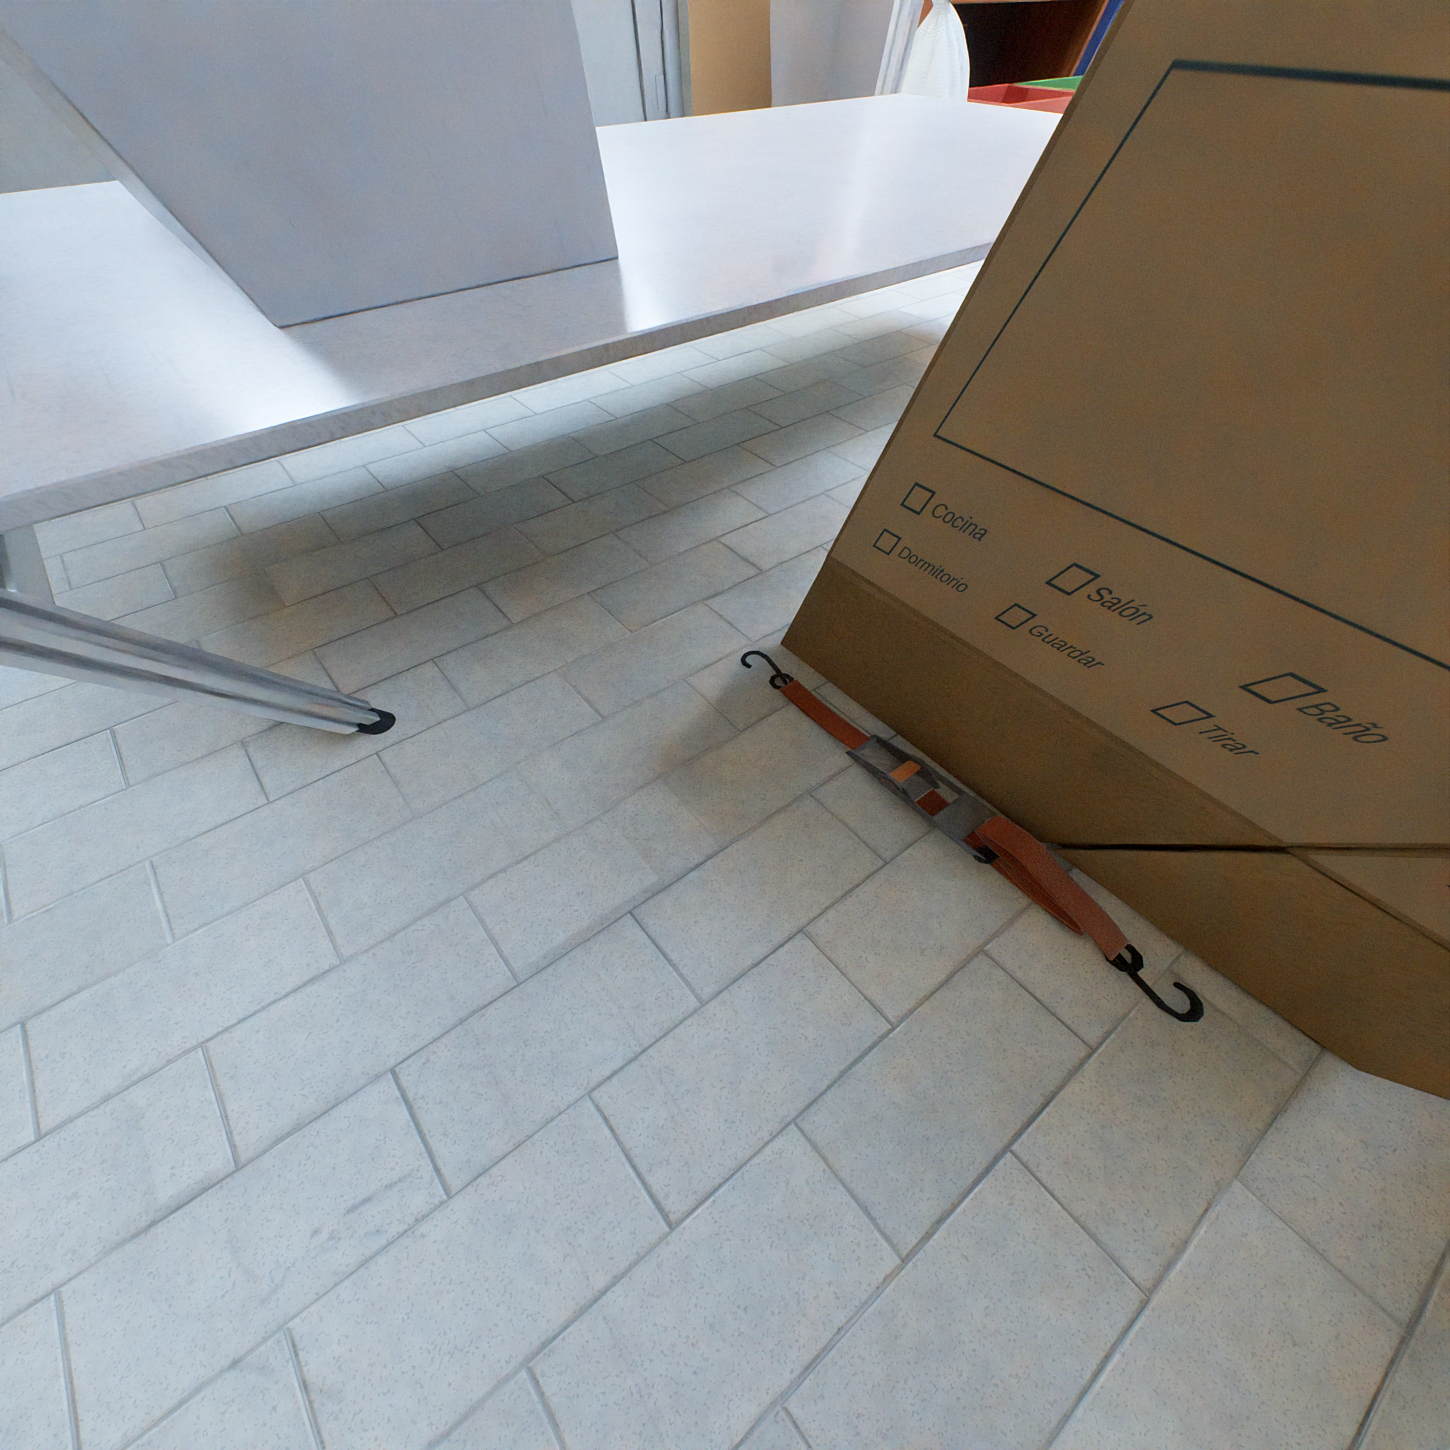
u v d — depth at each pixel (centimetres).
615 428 55.9
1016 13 89.8
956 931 26.9
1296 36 7.9
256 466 51.6
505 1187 21.3
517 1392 18.2
